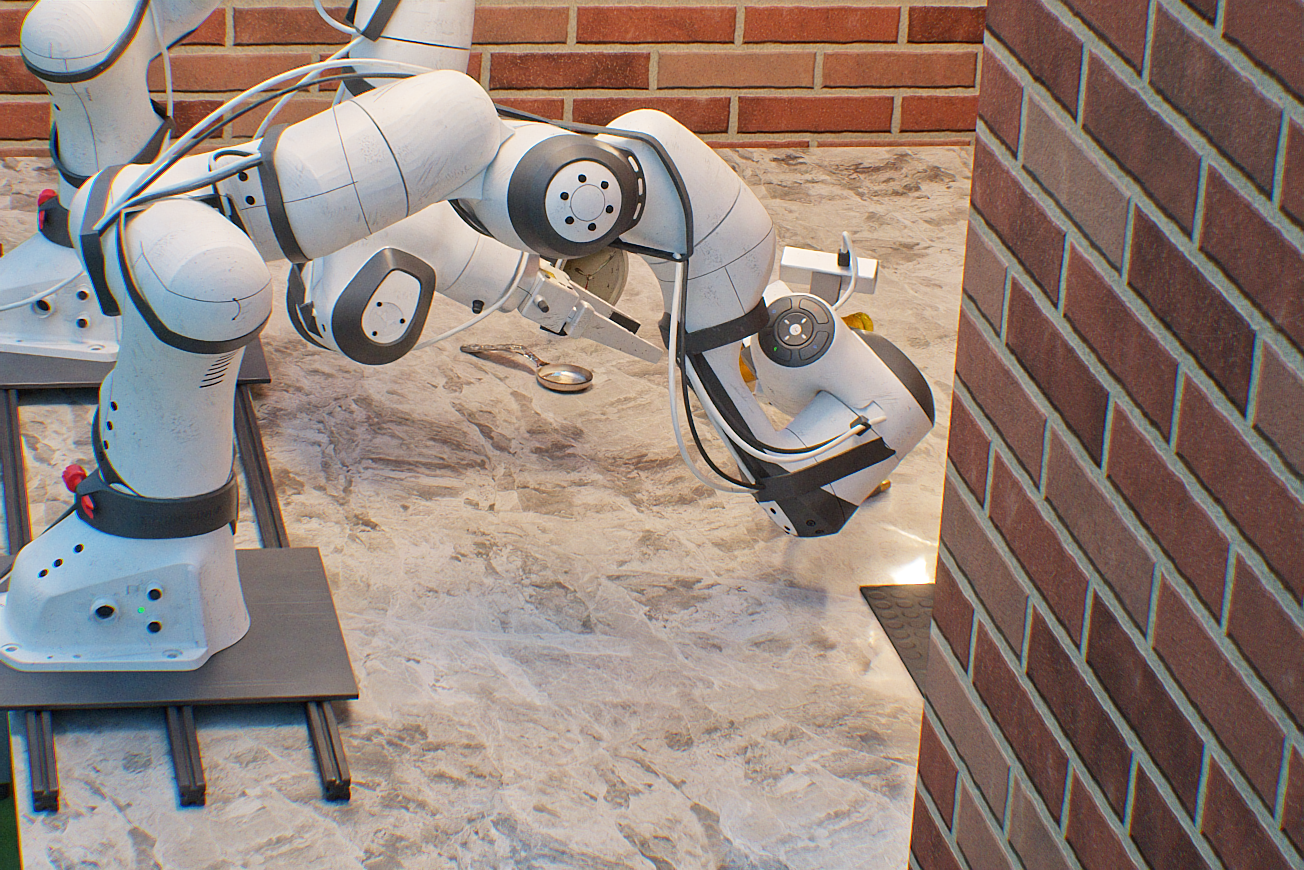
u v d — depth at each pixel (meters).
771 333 3.237
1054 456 2.303
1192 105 2.042
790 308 3.242
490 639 3.173
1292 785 1.904
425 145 3.017
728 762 2.979
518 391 3.716
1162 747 2.107
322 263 3.491
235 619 3.082
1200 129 2.030
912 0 4.822
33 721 2.938
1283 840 1.918
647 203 3.115
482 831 2.849
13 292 3.677
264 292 2.912
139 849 2.793
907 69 4.856
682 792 2.926
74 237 3.032
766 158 4.470
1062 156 2.277
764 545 3.389
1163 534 2.102
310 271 3.450
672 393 3.082
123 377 2.973
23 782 2.883
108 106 3.588
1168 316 2.088
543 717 3.038
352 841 2.823
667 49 4.786
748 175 4.405
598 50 4.769
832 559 3.367
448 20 3.382
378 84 3.382
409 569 3.300
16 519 3.310
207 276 2.880
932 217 4.293
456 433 3.604
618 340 3.494
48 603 3.013
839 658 3.171
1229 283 1.989
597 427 3.637
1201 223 2.031
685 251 3.144
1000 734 2.427
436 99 3.032
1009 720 2.406
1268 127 1.926
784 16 4.798
